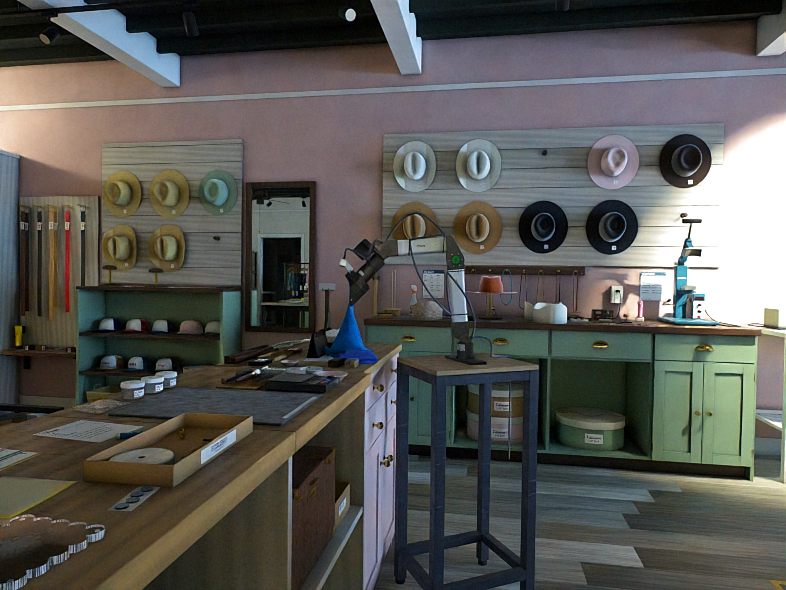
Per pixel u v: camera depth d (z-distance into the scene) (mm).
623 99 3833
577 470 3369
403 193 4096
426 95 4071
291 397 1255
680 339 3251
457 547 2379
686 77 3753
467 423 3728
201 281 4396
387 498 2198
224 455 859
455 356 2057
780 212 3677
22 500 676
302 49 4229
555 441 3612
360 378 1539
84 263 4521
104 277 4546
